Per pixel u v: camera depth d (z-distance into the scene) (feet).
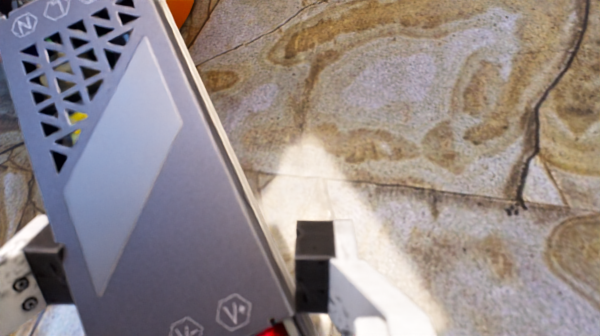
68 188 0.306
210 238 0.287
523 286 0.661
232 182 0.295
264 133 0.879
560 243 0.686
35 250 0.289
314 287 0.291
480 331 0.638
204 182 0.297
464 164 0.782
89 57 0.371
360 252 0.726
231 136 0.887
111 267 0.289
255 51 1.003
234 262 0.282
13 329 0.293
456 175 0.773
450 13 0.980
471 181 0.763
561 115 0.805
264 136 0.875
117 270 0.289
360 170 0.805
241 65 0.986
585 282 0.650
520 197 0.735
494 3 0.978
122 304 0.283
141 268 0.287
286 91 0.928
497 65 0.886
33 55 0.358
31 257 0.291
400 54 0.937
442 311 0.660
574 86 0.834
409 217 0.745
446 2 1.000
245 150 0.864
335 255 0.279
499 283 0.669
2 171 0.926
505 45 0.910
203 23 1.079
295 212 0.780
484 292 0.665
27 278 0.294
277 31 1.027
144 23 0.333
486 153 0.787
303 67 0.956
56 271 0.297
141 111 0.314
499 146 0.790
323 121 0.874
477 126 0.818
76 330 0.724
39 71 0.333
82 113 0.320
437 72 0.898
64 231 0.299
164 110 0.313
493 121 0.819
